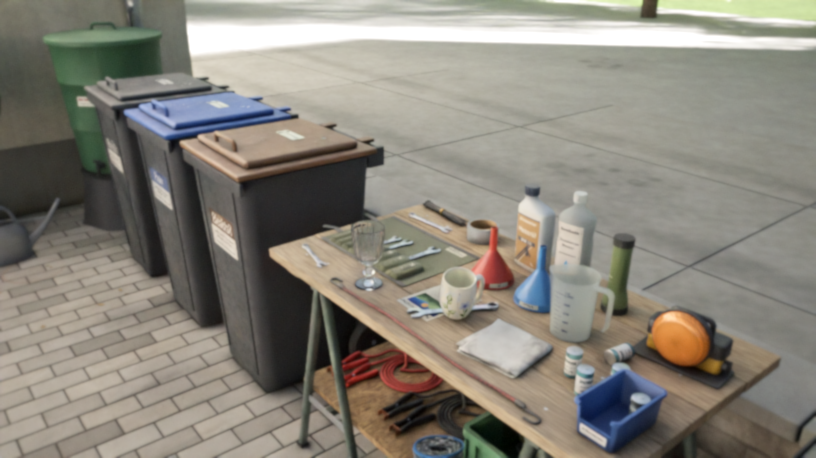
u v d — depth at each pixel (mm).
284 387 2608
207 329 2986
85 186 3988
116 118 2998
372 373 2204
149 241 3327
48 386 2605
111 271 3490
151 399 2536
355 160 2377
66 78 3651
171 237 2936
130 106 3012
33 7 3861
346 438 2011
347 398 1985
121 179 3306
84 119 3745
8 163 4036
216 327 3001
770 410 1626
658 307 1700
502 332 1567
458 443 1862
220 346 2869
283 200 2259
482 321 1634
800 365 1796
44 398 2539
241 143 2348
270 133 2467
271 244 2297
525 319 1644
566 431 1274
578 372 1353
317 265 1893
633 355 1480
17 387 2599
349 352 2721
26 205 4172
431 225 2170
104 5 4087
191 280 2889
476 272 1799
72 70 3615
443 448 1874
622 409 1328
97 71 3606
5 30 3812
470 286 1573
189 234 2775
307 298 2482
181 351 2828
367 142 2482
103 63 3594
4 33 3814
